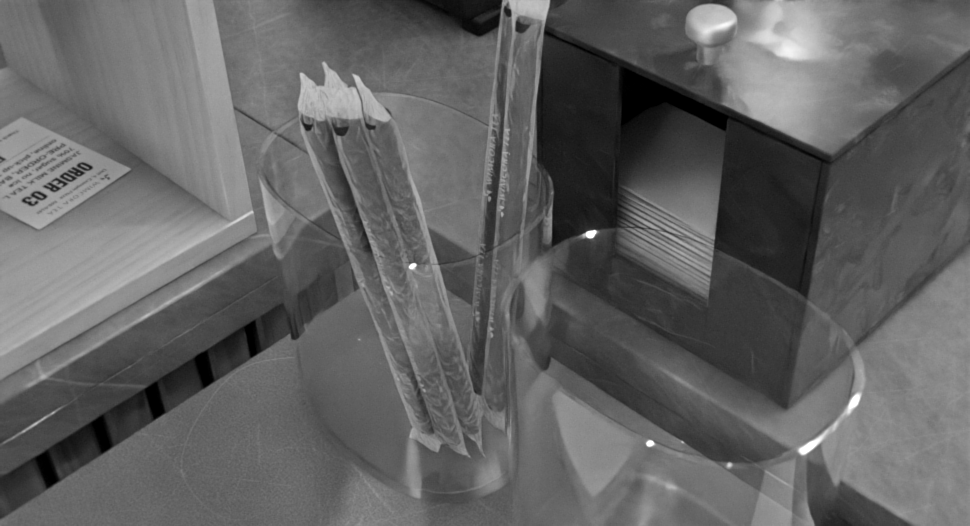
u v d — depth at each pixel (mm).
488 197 656
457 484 702
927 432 709
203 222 837
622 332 775
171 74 791
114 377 801
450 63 1012
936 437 706
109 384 801
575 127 729
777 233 656
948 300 789
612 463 711
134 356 805
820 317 690
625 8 715
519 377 763
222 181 815
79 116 935
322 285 966
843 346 738
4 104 950
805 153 618
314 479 707
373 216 571
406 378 668
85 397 791
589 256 780
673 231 735
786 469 714
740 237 677
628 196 744
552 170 764
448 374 664
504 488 699
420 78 997
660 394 764
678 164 761
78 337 784
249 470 714
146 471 715
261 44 1041
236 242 846
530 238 845
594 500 691
